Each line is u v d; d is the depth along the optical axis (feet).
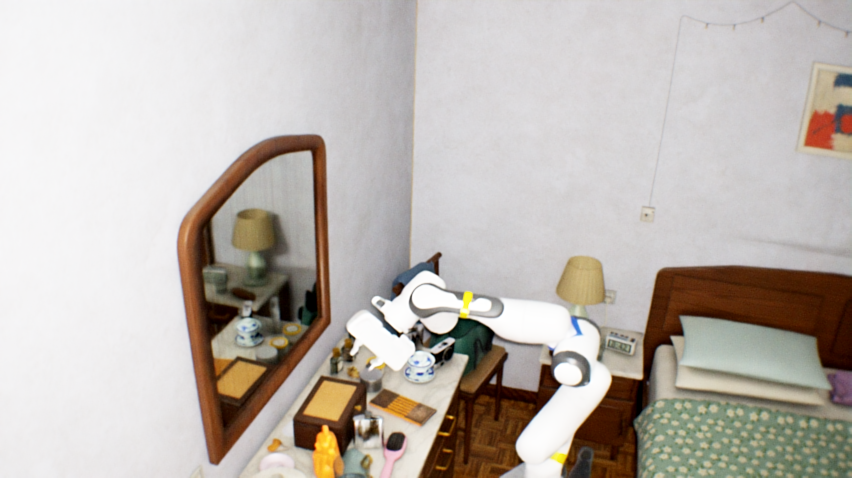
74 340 4.113
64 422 4.084
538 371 11.957
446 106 10.574
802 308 9.933
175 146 4.913
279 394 7.325
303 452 6.833
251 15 5.647
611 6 9.315
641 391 10.666
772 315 10.118
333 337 8.719
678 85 9.470
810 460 7.916
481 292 11.662
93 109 4.006
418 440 7.072
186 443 5.576
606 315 11.058
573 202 10.599
